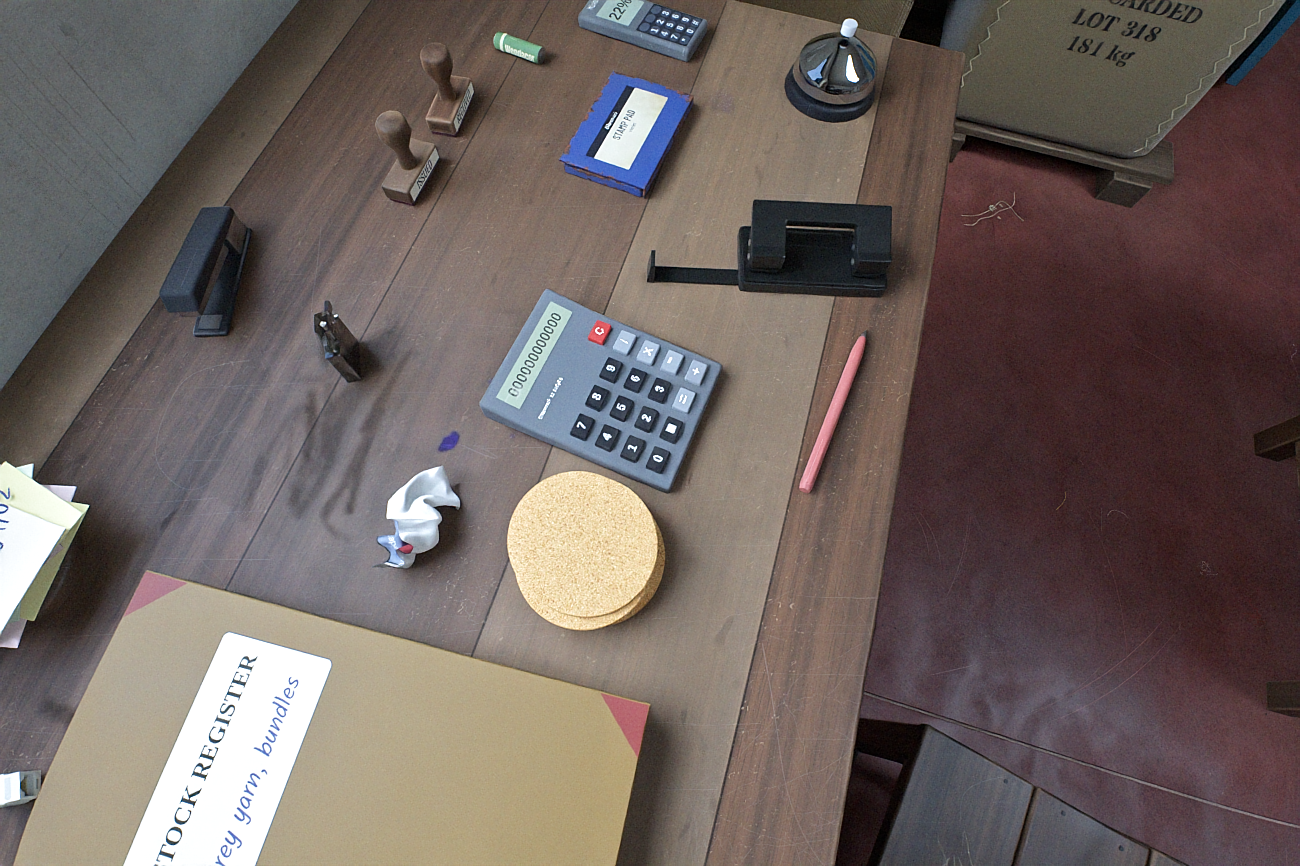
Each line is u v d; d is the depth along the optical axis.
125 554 0.415
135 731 0.348
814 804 0.369
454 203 0.529
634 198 0.534
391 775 0.343
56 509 0.385
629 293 0.498
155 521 0.423
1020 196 1.524
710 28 0.616
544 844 0.332
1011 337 1.374
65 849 0.325
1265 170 1.577
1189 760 1.067
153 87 0.523
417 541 0.401
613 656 0.397
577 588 0.389
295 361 0.471
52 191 0.469
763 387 0.470
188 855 0.327
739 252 0.502
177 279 0.443
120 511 0.425
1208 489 1.252
